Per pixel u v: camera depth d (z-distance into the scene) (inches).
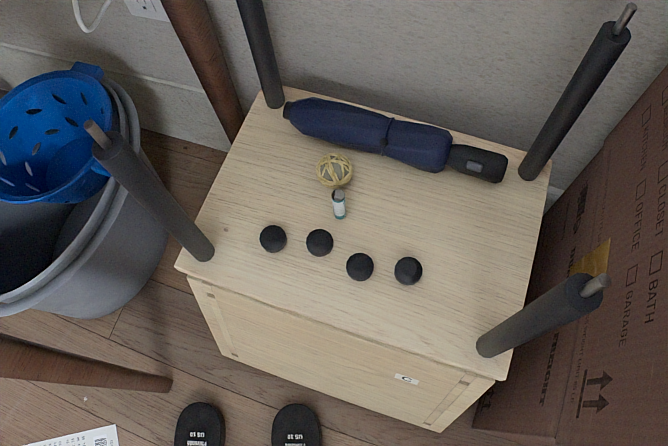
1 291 27.01
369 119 21.23
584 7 15.84
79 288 27.01
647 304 12.42
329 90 26.22
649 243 13.33
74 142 30.01
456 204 21.48
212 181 36.35
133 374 25.12
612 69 17.82
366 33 21.17
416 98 24.24
